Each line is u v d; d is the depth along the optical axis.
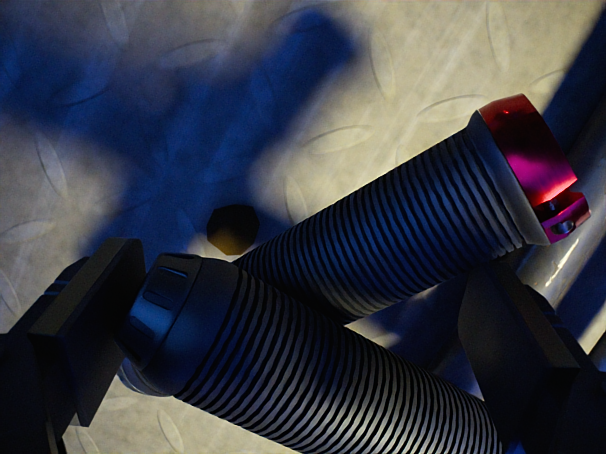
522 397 0.075
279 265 0.112
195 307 0.081
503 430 0.081
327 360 0.090
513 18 0.158
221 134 0.170
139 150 0.172
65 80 0.164
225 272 0.088
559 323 0.087
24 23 0.157
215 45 0.161
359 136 0.171
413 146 0.172
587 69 0.163
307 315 0.095
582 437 0.056
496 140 0.086
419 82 0.165
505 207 0.089
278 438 0.090
